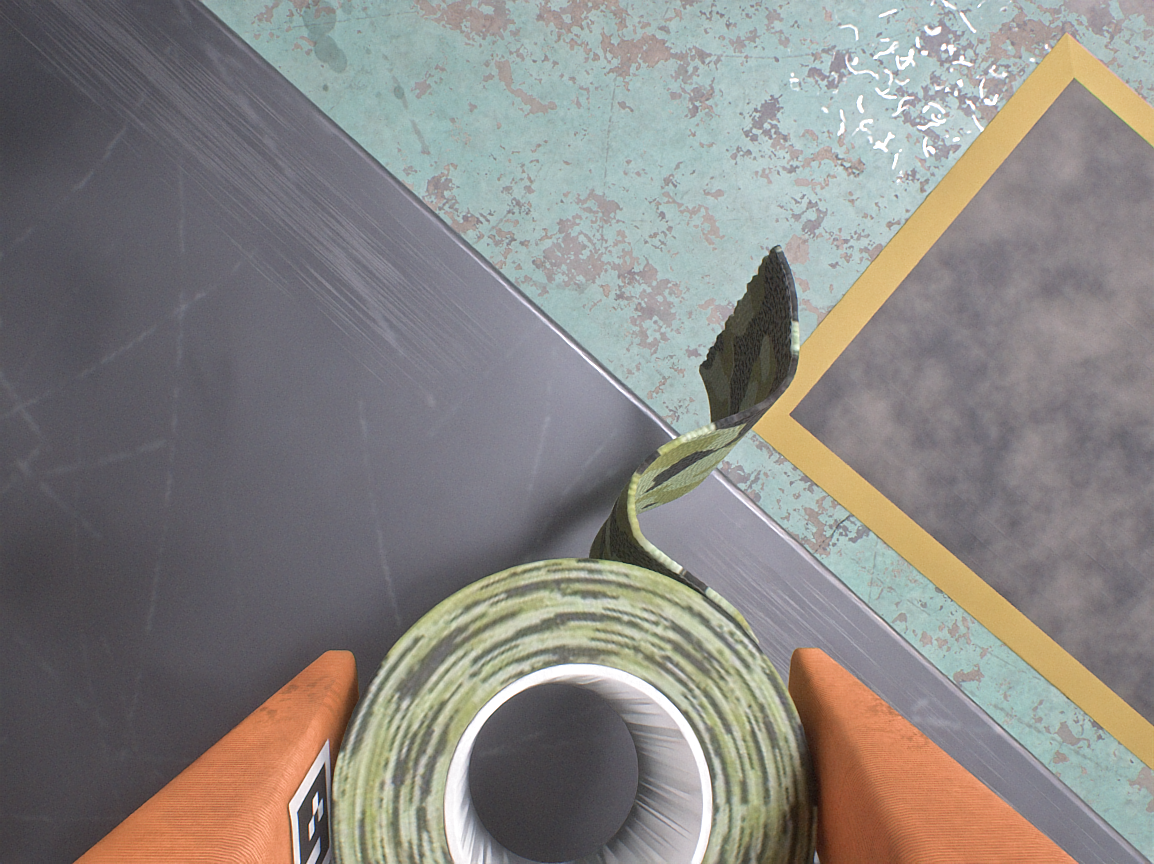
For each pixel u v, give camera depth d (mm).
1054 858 80
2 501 195
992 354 1075
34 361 194
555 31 1076
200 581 195
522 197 1084
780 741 107
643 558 116
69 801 197
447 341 192
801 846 103
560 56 1077
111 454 194
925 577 1096
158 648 196
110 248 192
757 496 1095
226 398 193
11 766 197
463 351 193
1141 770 1102
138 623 195
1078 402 1076
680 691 107
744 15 1073
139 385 194
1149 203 1067
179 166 192
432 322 192
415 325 192
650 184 1082
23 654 196
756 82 1076
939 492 1082
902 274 1074
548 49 1077
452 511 194
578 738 195
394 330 193
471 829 125
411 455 193
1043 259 1071
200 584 195
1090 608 1085
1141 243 1069
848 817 95
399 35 1078
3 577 195
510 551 194
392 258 192
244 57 191
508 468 193
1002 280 1072
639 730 140
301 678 112
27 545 195
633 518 113
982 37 1071
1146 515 1081
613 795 196
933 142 1077
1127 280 1070
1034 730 1102
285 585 195
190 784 91
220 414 194
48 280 193
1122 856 195
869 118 1076
